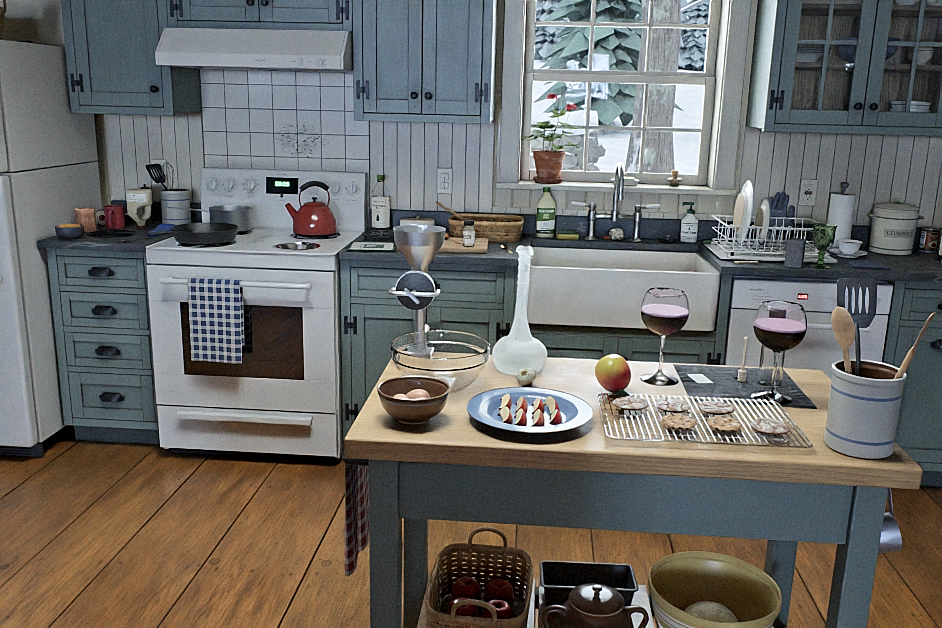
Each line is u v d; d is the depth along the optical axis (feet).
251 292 10.978
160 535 9.689
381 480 5.614
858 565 5.498
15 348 10.970
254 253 10.881
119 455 11.777
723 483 5.485
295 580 8.863
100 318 11.525
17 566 8.998
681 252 12.110
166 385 11.390
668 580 7.052
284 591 8.662
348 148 12.631
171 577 8.862
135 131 12.815
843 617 5.596
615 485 5.547
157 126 12.770
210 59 10.978
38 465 11.408
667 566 7.048
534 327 11.070
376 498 5.649
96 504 10.380
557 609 6.270
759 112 11.372
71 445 12.076
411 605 7.510
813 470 5.227
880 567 9.393
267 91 12.520
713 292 10.702
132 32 11.475
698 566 7.136
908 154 12.034
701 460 5.267
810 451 5.384
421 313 7.146
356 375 11.424
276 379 11.245
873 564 5.488
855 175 12.159
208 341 10.956
